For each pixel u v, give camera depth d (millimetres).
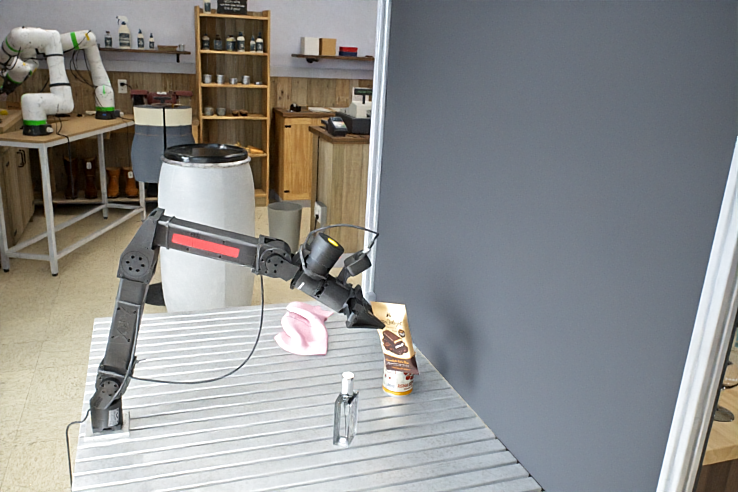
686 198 842
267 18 5550
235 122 6026
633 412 954
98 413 1254
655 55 880
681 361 863
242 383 1494
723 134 784
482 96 1324
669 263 875
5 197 4246
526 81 1173
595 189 1009
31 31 3947
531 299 1192
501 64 1250
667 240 876
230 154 3272
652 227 901
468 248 1413
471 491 1169
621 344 971
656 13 875
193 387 1466
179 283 3288
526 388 1222
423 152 1612
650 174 899
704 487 1129
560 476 1133
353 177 4371
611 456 1004
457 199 1451
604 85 979
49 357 3098
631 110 928
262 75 5926
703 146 813
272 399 1435
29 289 3884
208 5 5415
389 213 1854
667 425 892
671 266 871
